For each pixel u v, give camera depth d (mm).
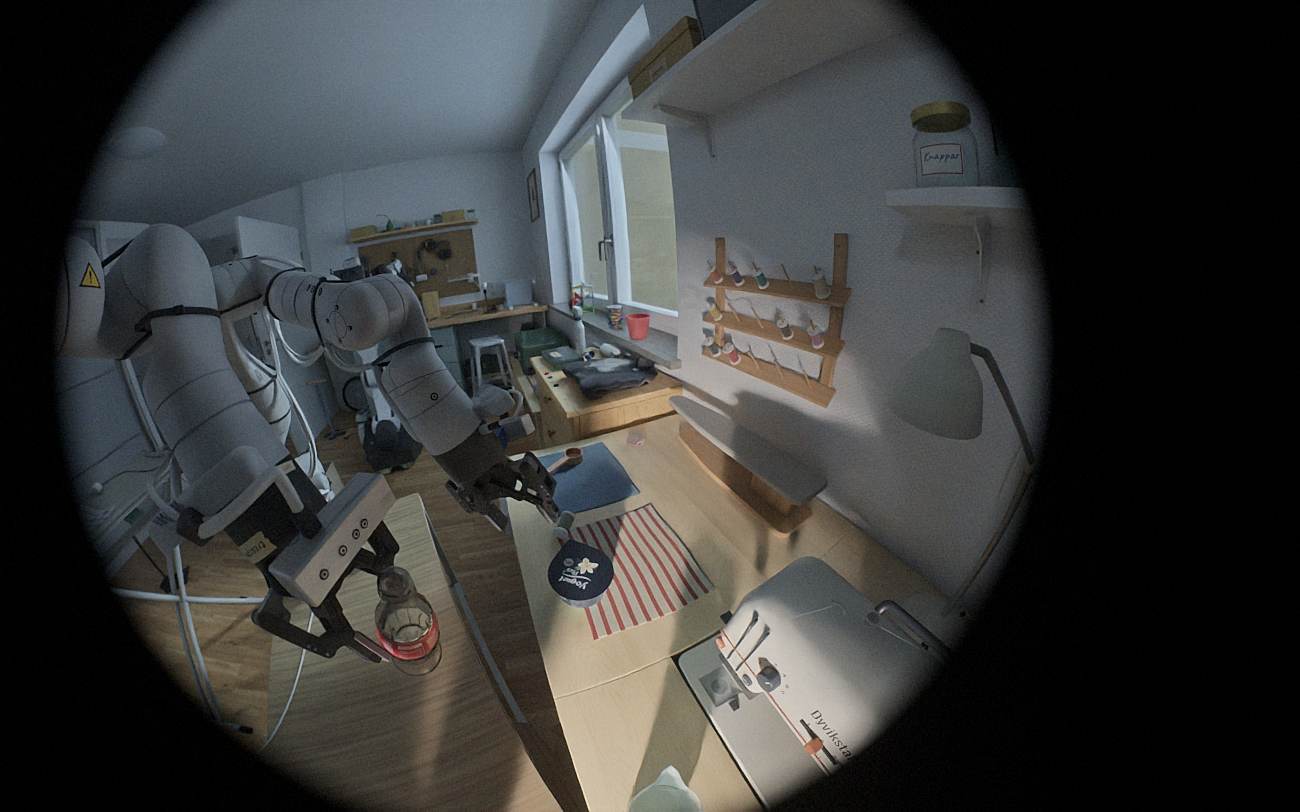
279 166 1763
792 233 513
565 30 1069
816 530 434
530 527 590
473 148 2577
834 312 445
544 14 942
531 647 835
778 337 566
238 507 89
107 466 748
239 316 329
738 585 385
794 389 538
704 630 328
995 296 168
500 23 975
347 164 2222
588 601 381
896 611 128
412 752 225
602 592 378
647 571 454
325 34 734
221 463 99
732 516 533
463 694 335
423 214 2752
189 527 75
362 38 849
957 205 134
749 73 402
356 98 1311
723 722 195
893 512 335
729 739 172
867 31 185
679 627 343
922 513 278
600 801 133
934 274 257
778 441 634
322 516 138
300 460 510
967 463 213
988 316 183
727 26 293
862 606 156
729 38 312
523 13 923
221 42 475
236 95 810
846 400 450
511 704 564
